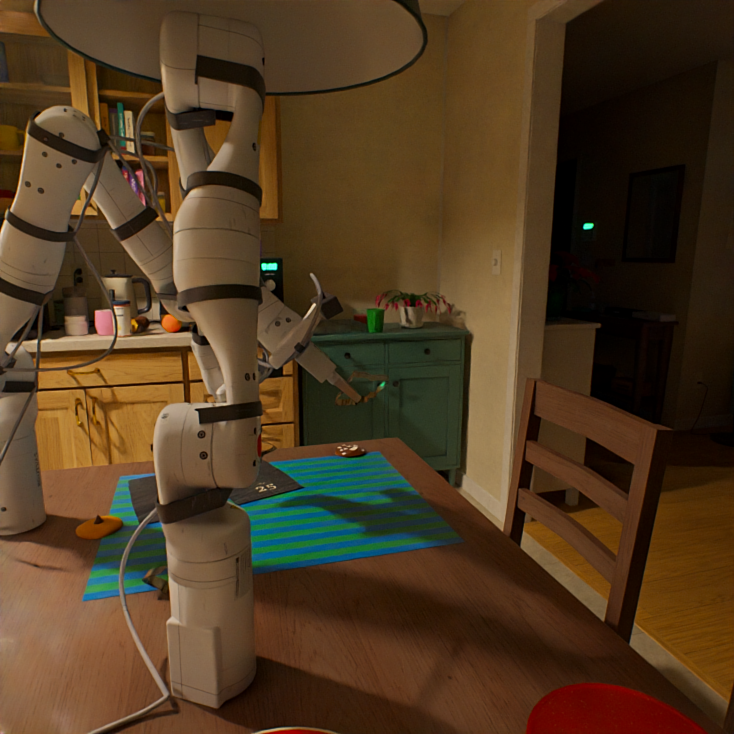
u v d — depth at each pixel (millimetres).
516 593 832
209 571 596
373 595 826
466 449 2996
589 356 2677
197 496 586
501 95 2479
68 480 1236
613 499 1060
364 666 684
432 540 983
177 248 589
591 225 4717
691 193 3795
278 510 1095
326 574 879
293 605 802
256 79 597
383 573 883
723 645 1828
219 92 607
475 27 2663
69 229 889
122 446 2260
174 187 2426
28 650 709
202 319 586
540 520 1294
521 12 2301
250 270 599
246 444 580
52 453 2190
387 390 2775
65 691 643
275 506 1112
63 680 660
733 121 3677
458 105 2870
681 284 3913
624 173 4366
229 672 627
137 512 1080
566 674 672
